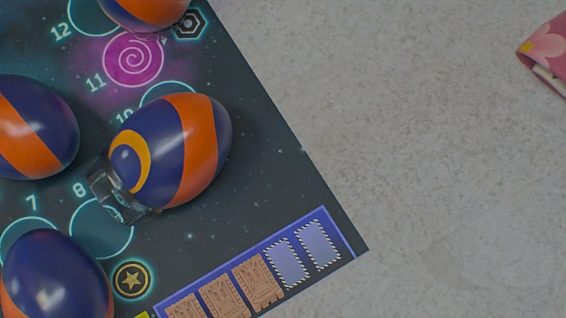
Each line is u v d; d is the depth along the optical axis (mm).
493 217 489
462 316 477
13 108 460
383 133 501
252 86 508
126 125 461
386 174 496
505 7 518
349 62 512
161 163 451
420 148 499
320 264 483
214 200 493
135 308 480
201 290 474
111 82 510
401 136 501
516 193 492
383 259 485
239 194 493
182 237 488
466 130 501
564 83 497
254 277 476
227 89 507
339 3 520
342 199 493
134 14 474
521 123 501
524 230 487
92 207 493
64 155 468
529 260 483
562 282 480
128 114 505
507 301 478
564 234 486
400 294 480
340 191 494
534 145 498
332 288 482
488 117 502
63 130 465
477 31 514
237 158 498
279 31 517
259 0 522
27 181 497
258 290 475
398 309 479
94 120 505
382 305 479
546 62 495
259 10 520
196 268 484
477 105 504
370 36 515
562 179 493
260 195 493
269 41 516
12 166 465
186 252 486
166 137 451
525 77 507
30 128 459
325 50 514
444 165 496
